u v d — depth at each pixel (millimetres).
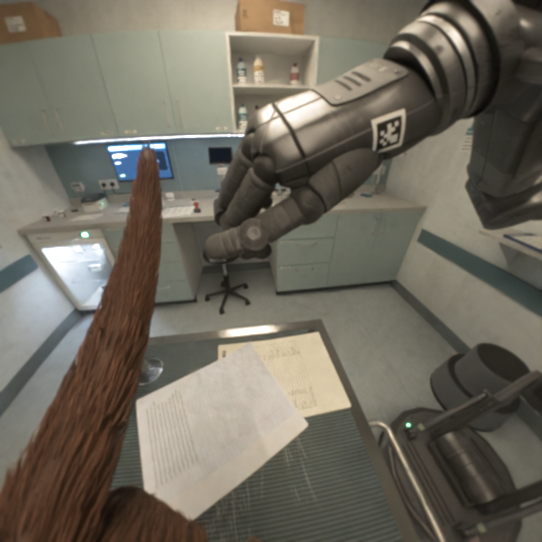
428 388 1223
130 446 357
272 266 2147
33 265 1364
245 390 448
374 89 88
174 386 457
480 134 171
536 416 951
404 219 1677
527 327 1008
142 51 1093
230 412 410
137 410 410
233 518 281
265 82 1489
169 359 519
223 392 445
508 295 1085
